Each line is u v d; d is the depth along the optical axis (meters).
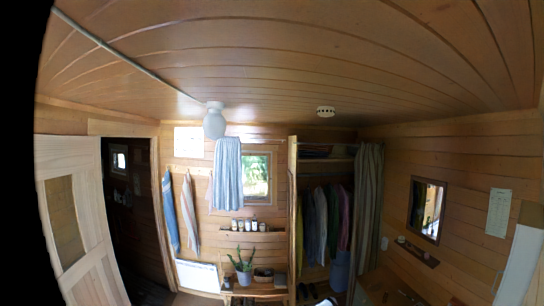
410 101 0.665
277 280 1.800
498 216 0.466
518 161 0.366
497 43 0.147
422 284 0.978
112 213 1.280
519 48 0.104
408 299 0.972
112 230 1.258
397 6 0.185
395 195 1.508
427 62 0.306
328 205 1.974
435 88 0.450
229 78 0.488
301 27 0.258
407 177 1.361
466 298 0.532
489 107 0.490
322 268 2.178
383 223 1.648
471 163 0.729
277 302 1.958
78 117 0.334
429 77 0.380
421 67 0.337
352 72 0.433
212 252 1.801
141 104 0.719
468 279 0.573
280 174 2.053
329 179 2.211
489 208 0.545
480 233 0.579
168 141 1.684
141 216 1.508
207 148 1.830
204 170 1.800
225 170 1.772
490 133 0.586
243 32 0.263
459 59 0.248
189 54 0.307
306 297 1.784
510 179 0.416
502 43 0.132
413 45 0.260
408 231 1.270
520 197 0.323
